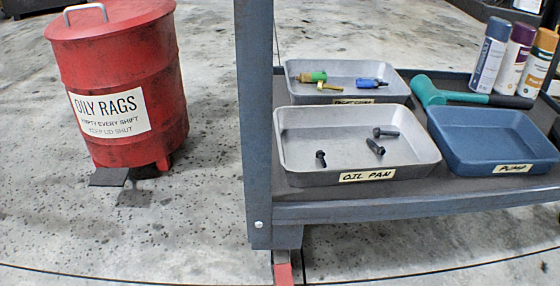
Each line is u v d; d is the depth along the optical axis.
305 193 0.494
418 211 0.464
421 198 0.455
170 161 0.845
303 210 0.449
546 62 0.675
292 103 0.679
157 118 0.735
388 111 0.622
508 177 0.513
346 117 0.621
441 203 0.456
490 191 0.461
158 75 0.690
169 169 0.833
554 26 0.692
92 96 0.638
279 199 0.484
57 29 0.570
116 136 0.706
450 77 0.819
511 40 0.693
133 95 0.665
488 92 0.758
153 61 0.662
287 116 0.610
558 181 0.499
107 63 0.600
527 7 2.079
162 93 0.720
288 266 0.520
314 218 0.462
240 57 0.306
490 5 2.056
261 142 0.370
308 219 0.462
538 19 2.070
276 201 0.481
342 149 0.571
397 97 0.655
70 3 2.262
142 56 0.635
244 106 0.340
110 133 0.699
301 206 0.448
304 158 0.552
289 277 0.508
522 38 0.662
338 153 0.562
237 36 0.293
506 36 0.659
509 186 0.495
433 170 0.532
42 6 2.243
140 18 0.596
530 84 0.728
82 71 0.602
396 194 0.490
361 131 0.614
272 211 0.448
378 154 0.558
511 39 0.692
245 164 0.390
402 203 0.451
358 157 0.554
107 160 0.755
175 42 0.734
